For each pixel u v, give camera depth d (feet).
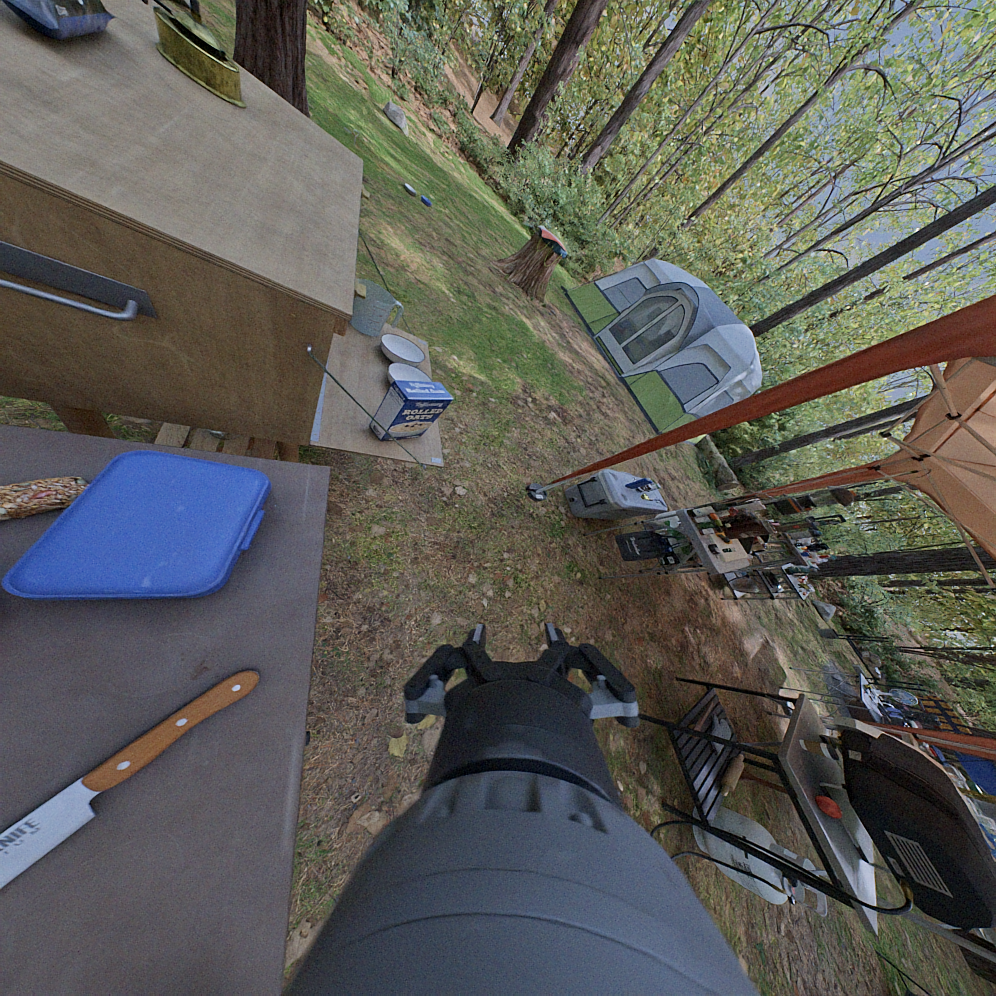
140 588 0.838
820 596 23.573
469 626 4.463
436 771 0.319
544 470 8.048
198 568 0.927
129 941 0.702
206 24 9.275
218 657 1.012
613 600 6.964
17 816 0.697
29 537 0.903
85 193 0.758
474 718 0.370
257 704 1.012
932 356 2.735
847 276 23.026
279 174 1.341
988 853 3.321
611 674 0.545
